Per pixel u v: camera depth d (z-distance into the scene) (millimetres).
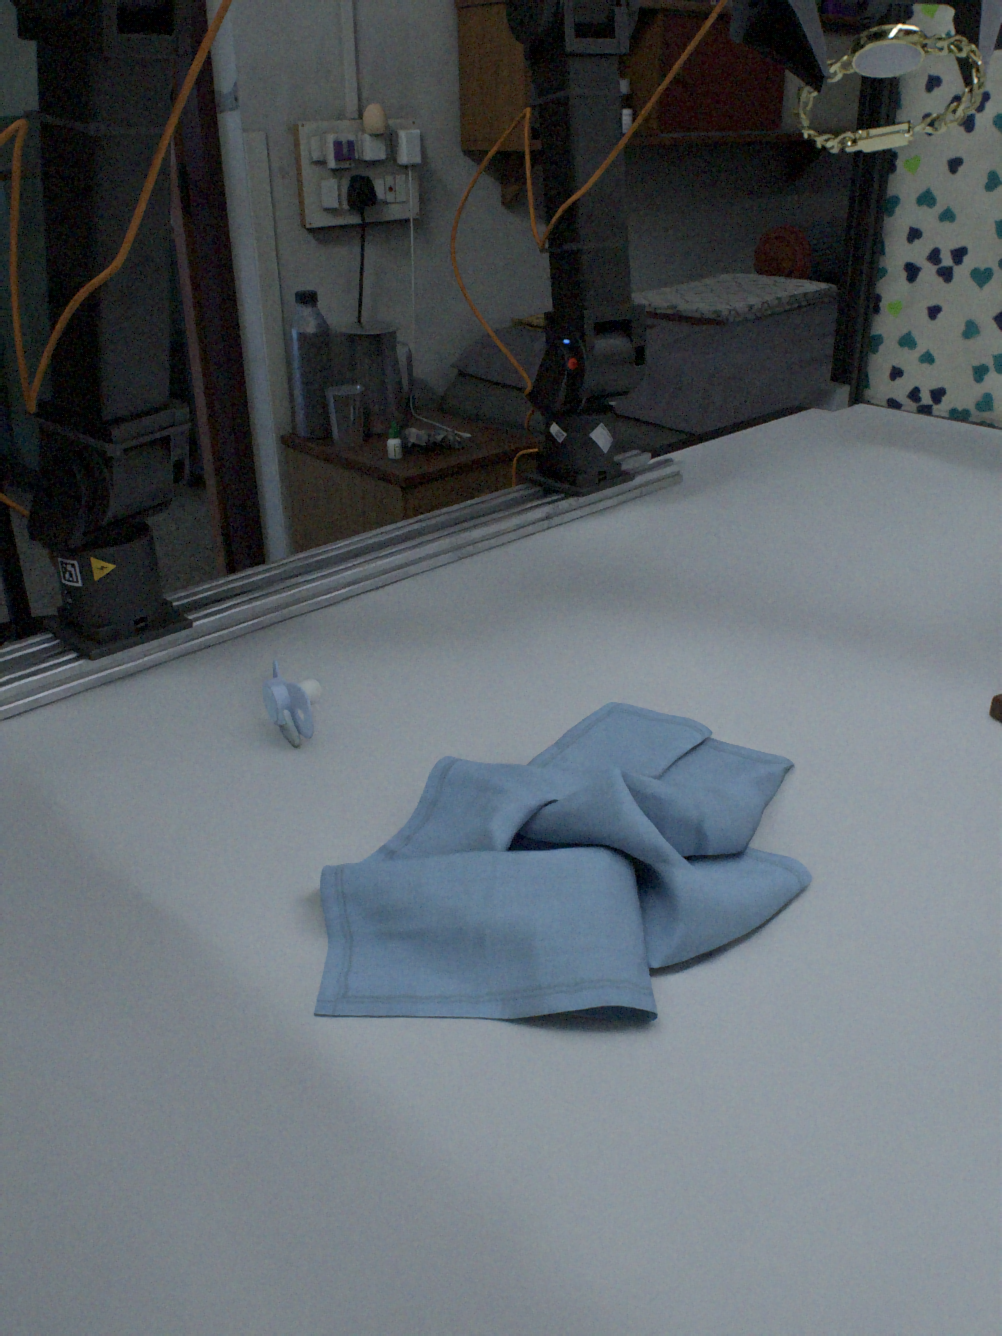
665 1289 327
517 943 435
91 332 586
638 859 489
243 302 2128
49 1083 402
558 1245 341
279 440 2208
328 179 2065
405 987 444
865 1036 417
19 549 3214
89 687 680
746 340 2226
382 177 2141
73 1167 369
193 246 2152
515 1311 322
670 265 2823
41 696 660
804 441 1156
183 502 3574
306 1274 334
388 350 2121
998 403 1194
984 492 998
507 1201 356
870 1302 322
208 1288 330
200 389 2266
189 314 2203
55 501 635
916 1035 416
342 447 2093
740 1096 393
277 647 731
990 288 1163
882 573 828
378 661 710
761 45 553
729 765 587
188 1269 335
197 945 470
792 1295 325
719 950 462
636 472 1002
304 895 499
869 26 1124
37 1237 345
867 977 445
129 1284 331
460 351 2453
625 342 892
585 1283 330
